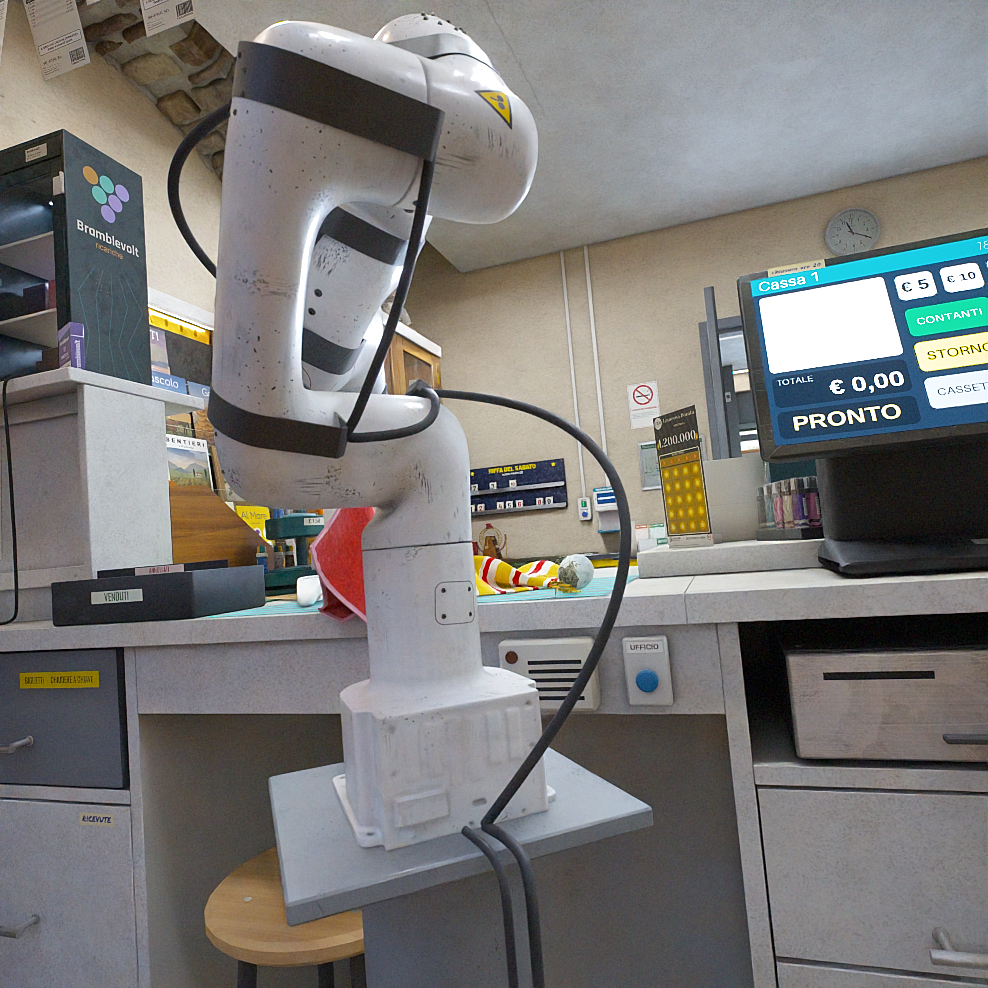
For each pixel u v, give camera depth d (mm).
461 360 4909
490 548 4583
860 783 607
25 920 930
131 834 877
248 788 1058
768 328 717
